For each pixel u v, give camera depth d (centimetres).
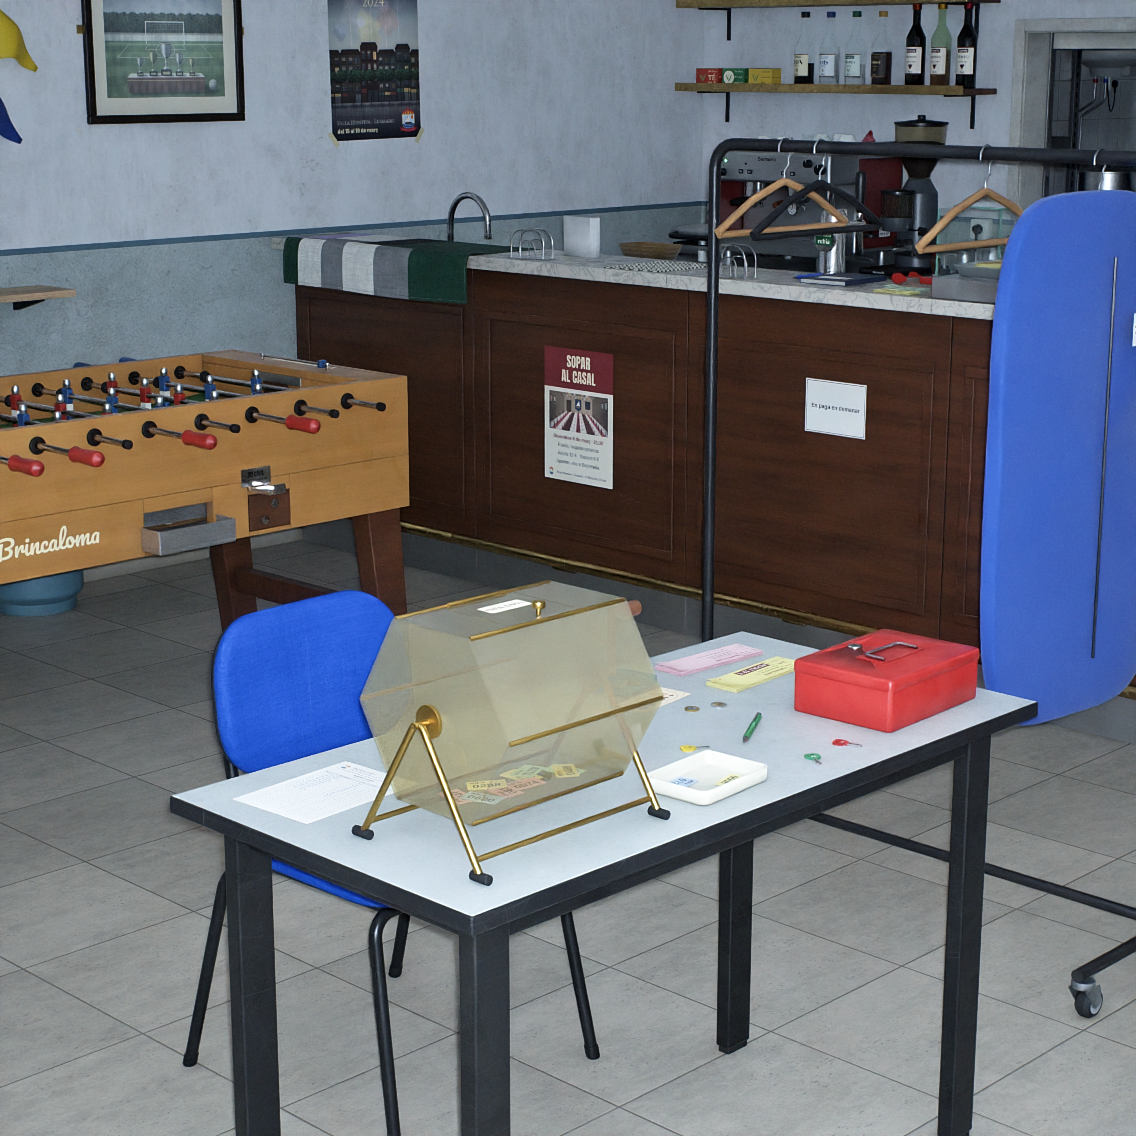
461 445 707.1
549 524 684.7
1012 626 383.2
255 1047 296.2
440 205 801.4
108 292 703.8
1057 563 388.4
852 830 446.2
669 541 648.2
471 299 692.8
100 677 605.4
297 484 534.8
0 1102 359.1
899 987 403.7
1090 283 380.3
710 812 281.9
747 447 621.0
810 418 601.9
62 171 684.2
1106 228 381.5
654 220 887.0
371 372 561.4
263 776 295.9
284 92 741.5
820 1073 369.5
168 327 723.0
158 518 510.1
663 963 414.4
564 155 843.6
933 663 321.6
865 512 594.7
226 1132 349.1
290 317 759.4
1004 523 376.6
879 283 593.5
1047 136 803.9
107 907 441.5
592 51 845.2
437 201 800.0
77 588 677.6
